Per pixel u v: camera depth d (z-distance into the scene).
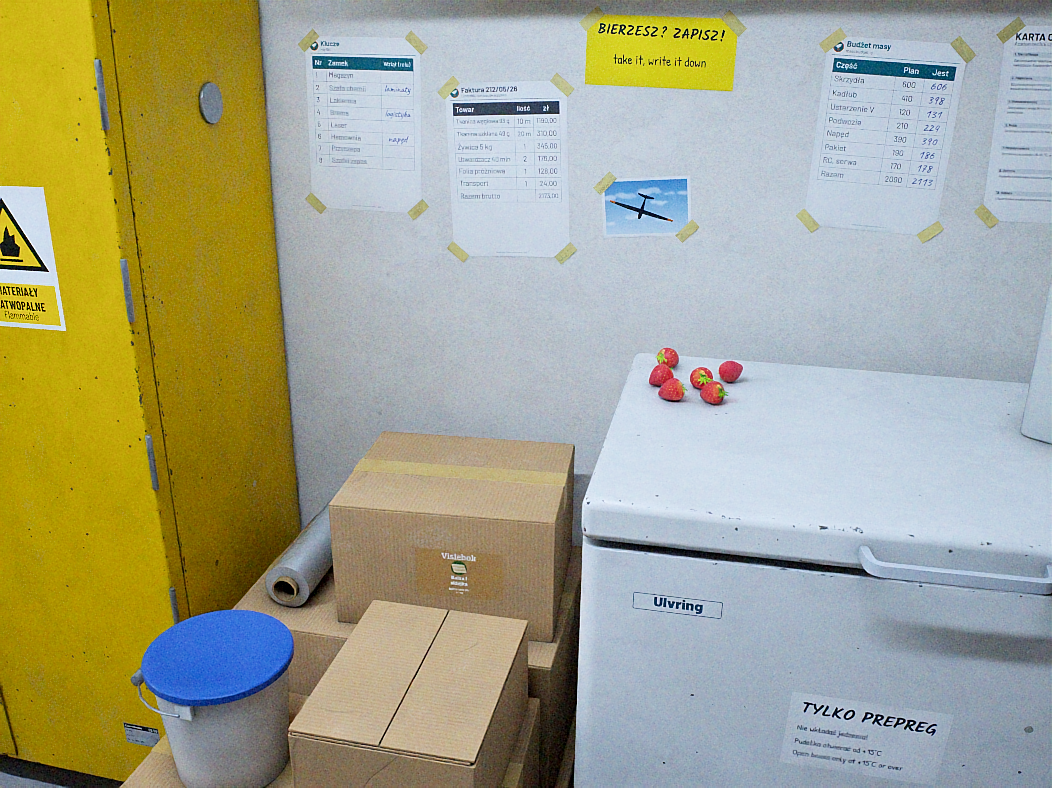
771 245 1.575
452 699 1.208
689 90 1.516
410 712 1.183
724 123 1.522
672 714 1.182
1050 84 1.398
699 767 1.202
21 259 1.341
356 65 1.614
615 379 1.718
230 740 1.254
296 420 1.892
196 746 1.254
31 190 1.298
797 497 1.104
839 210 1.531
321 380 1.848
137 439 1.410
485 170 1.632
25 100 1.252
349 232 1.726
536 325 1.713
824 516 1.061
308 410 1.878
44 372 1.404
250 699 1.245
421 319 1.757
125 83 1.271
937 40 1.412
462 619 1.374
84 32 1.200
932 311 1.556
